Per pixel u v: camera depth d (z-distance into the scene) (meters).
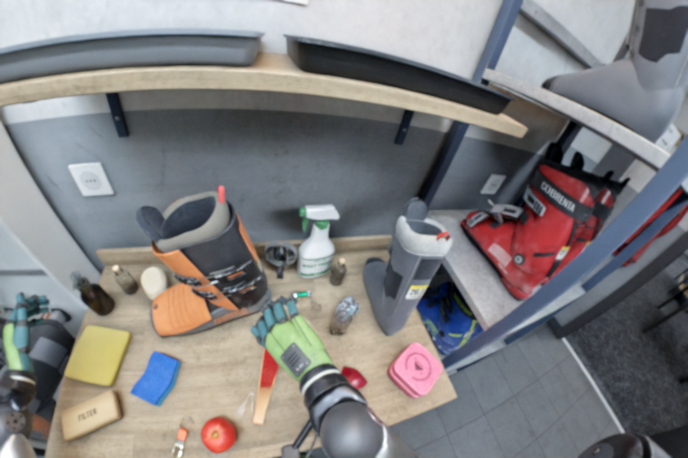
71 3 0.206
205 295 0.391
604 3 0.362
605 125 0.239
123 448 0.290
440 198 0.762
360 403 0.242
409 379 0.467
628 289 1.092
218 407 0.396
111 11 0.240
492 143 0.643
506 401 1.175
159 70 0.172
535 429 1.044
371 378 0.501
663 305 2.028
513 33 0.414
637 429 0.978
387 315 0.547
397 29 0.383
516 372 1.327
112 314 0.466
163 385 0.377
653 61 0.192
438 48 0.422
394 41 0.398
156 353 0.417
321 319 0.593
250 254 0.427
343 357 0.529
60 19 0.213
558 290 0.323
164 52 0.171
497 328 0.441
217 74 0.191
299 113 0.462
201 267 0.347
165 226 0.346
